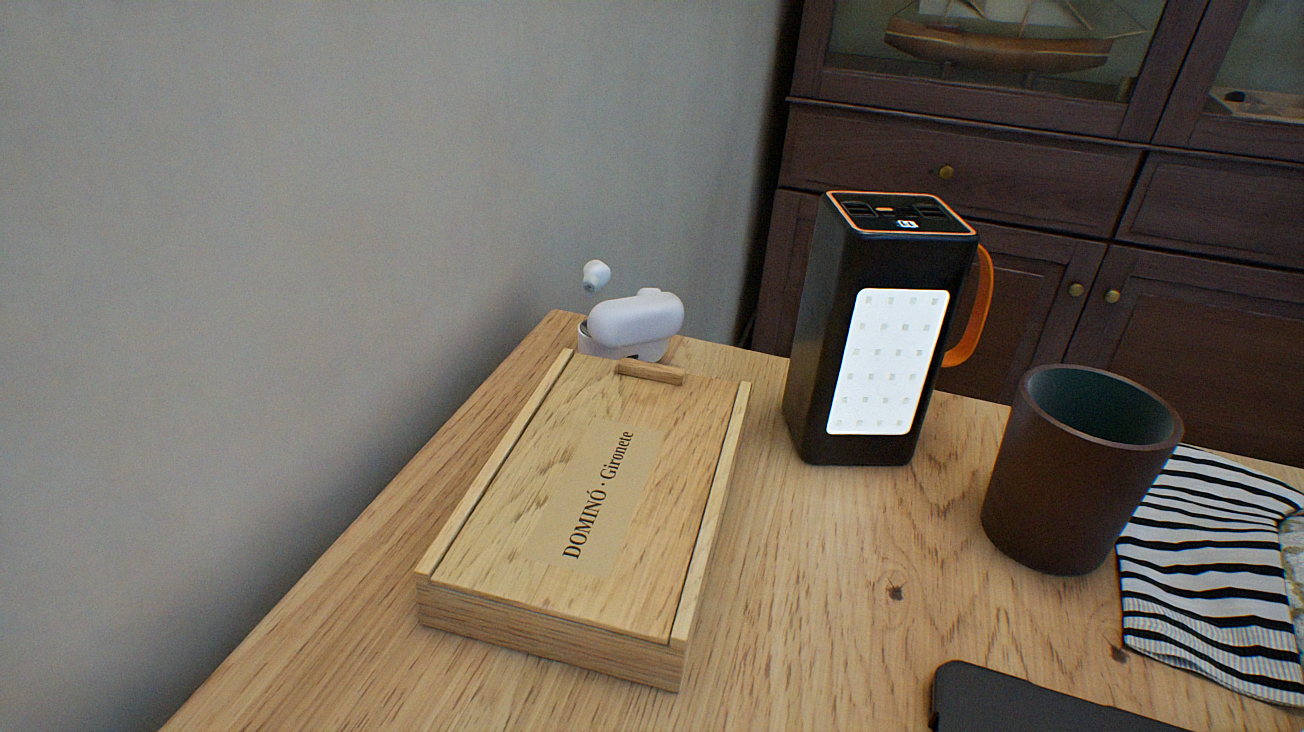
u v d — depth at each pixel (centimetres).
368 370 42.6
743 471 45.2
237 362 33.1
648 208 88.8
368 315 41.5
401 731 30.6
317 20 33.1
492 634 34.0
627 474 39.5
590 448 41.1
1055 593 38.3
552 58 56.1
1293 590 35.9
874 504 43.3
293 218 34.4
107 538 28.7
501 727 31.0
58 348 25.3
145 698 32.2
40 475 25.7
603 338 49.7
